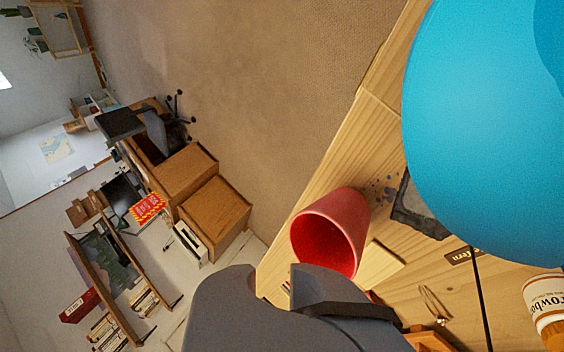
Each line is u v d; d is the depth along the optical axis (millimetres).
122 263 1622
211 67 1554
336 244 291
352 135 242
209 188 2068
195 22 1411
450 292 253
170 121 2043
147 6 1653
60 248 1549
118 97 3517
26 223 1530
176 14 1484
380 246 288
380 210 267
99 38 2789
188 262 1993
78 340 1249
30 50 2408
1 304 1148
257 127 1583
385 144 221
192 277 1917
